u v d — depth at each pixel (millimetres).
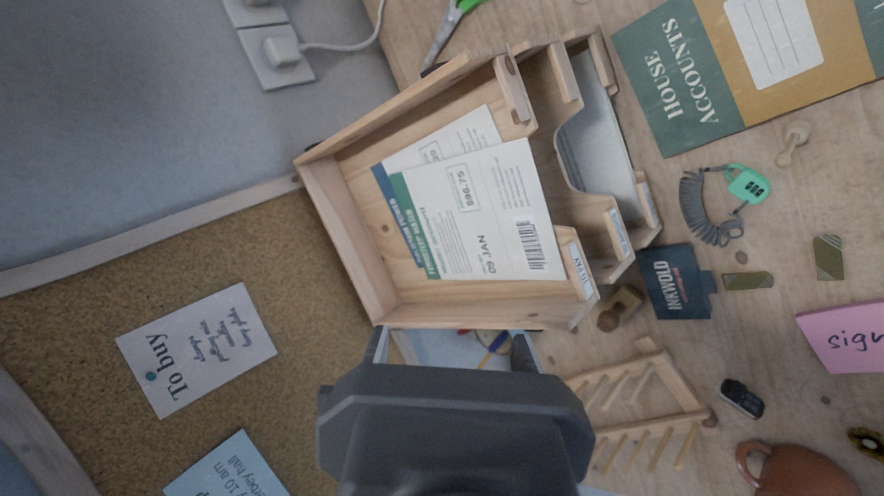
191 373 511
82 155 477
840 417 533
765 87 433
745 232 515
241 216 571
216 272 543
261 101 618
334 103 694
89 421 447
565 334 755
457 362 796
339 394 195
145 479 470
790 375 548
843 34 389
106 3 511
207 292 534
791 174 463
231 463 524
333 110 691
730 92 454
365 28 752
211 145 567
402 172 543
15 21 467
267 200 595
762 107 442
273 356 576
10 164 444
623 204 577
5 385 414
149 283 495
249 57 606
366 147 573
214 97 577
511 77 394
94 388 452
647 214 550
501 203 464
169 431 490
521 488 152
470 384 198
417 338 744
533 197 436
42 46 473
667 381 654
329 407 192
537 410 189
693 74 468
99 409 453
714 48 447
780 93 428
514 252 481
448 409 186
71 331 446
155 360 489
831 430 546
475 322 492
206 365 522
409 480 151
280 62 612
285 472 567
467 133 458
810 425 558
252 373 556
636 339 663
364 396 186
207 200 557
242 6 605
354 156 597
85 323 453
